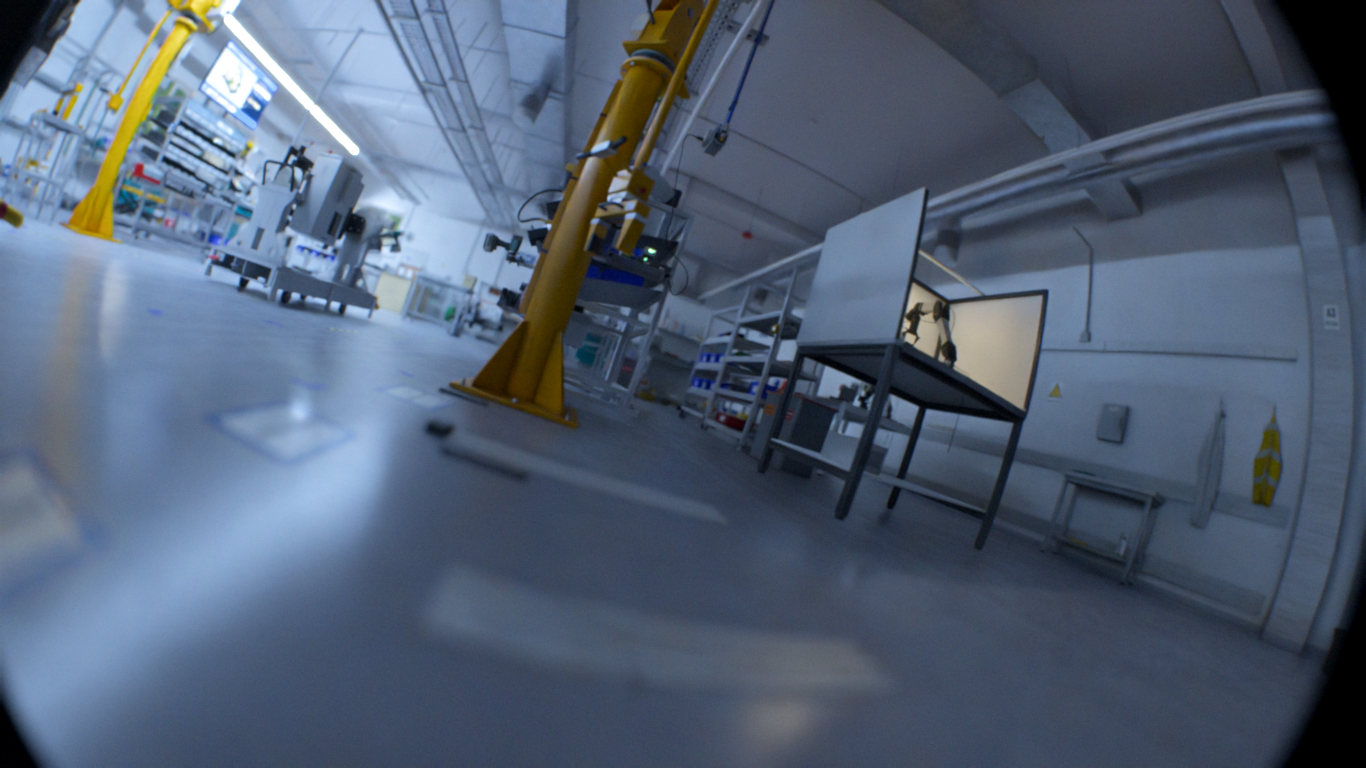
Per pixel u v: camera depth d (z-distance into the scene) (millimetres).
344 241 3927
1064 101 2329
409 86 6875
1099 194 2953
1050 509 3421
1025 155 3880
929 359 1935
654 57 2275
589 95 6391
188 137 2225
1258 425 1231
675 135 7020
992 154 4234
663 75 2307
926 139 4663
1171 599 1717
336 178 2821
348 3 4085
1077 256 3659
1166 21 934
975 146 4280
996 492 2209
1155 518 2180
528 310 2300
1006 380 2413
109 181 1427
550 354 2310
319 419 832
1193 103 1359
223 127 2688
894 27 3149
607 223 2210
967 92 3505
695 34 2076
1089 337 3382
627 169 1997
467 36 5119
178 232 5179
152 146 3672
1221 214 1603
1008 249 4831
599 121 2315
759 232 10113
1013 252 4733
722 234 11071
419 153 10677
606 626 529
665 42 2141
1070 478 3010
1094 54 1931
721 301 14500
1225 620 1061
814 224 8620
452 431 1215
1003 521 3976
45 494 122
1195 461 1889
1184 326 2185
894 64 3673
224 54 2149
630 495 1234
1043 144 3512
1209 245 1823
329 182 2773
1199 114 965
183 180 2286
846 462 2359
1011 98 2648
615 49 5029
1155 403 2458
